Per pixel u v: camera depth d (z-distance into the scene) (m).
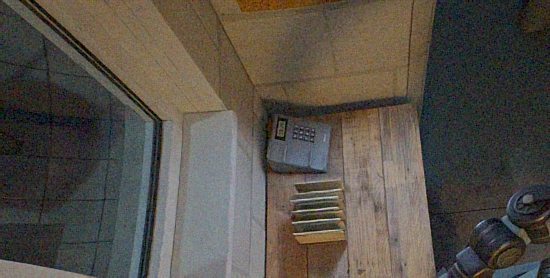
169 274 0.818
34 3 0.699
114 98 2.520
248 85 1.121
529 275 0.899
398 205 1.097
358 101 1.250
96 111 2.500
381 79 1.163
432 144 2.167
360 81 1.166
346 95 1.221
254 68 1.103
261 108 1.222
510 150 2.093
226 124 0.922
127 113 0.977
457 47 2.342
